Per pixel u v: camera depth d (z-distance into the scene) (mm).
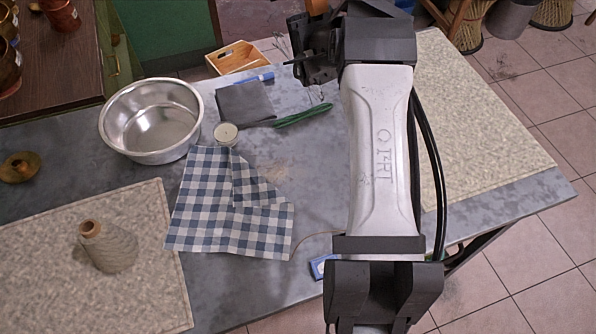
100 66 1008
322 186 795
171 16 1853
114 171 803
